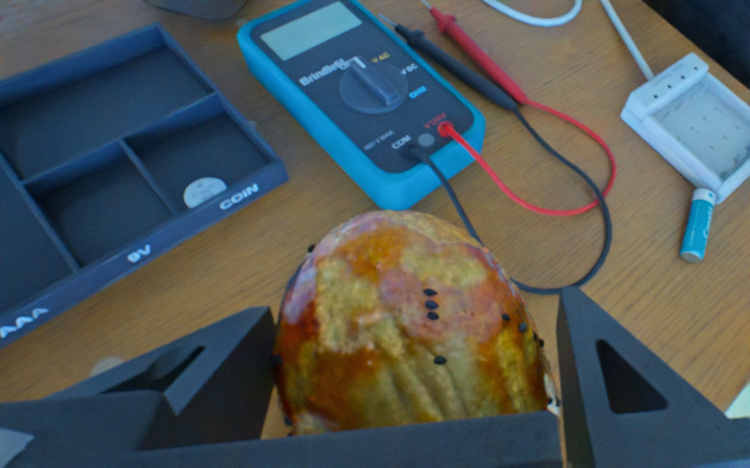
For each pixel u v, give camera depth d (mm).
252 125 346
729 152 398
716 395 311
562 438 283
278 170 317
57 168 288
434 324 118
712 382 315
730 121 415
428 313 117
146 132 313
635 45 458
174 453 75
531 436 81
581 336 126
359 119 327
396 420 115
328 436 78
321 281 118
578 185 370
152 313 277
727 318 339
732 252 366
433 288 119
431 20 427
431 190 341
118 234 292
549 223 350
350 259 119
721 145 400
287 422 119
